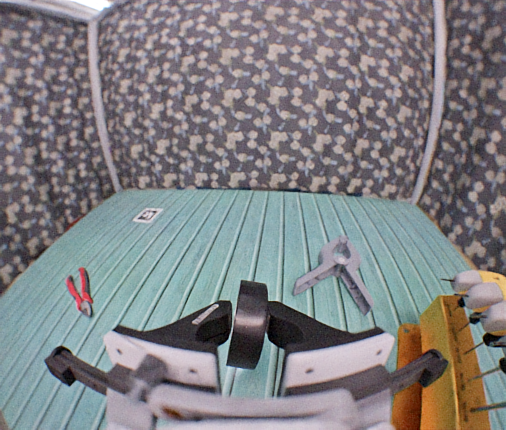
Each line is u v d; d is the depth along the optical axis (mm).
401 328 173
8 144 171
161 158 603
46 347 119
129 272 303
